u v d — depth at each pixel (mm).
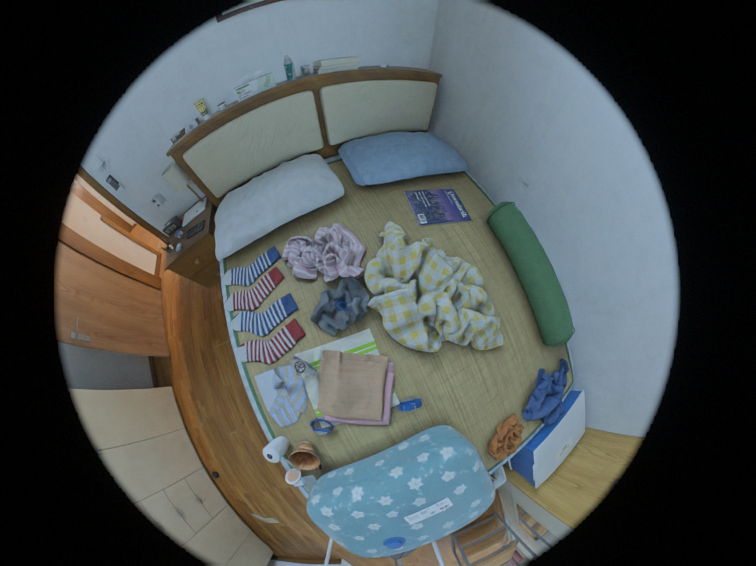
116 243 589
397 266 551
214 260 910
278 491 734
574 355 547
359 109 635
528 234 527
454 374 546
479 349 545
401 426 501
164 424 591
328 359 551
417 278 590
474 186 789
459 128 732
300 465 403
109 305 441
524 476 413
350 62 390
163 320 1074
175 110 237
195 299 1153
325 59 377
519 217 548
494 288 629
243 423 899
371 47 378
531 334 571
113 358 453
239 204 619
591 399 382
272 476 779
